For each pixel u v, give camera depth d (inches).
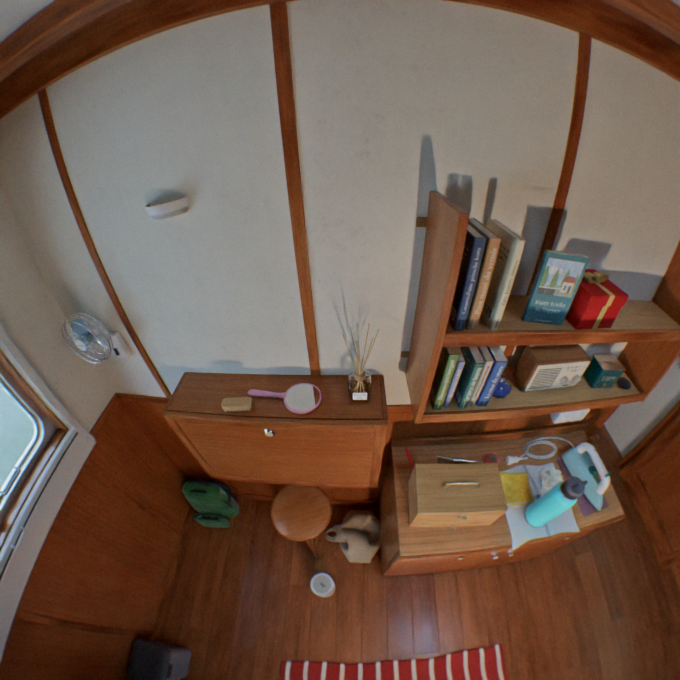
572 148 17.74
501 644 35.05
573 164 18.55
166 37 14.51
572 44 12.56
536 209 21.75
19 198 21.83
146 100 17.58
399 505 36.92
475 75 15.88
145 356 36.06
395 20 14.04
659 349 24.49
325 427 30.62
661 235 20.64
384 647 38.93
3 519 19.74
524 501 33.91
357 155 20.64
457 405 30.03
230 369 36.67
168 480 55.39
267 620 43.99
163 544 49.29
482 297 20.96
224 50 15.63
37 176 20.59
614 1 7.00
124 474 42.41
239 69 16.63
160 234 25.31
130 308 31.22
